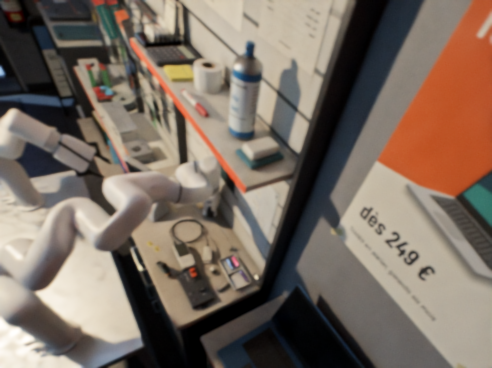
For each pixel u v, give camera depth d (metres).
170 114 1.388
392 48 0.441
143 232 1.146
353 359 0.749
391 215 0.549
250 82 0.587
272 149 0.647
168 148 1.629
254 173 0.634
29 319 0.741
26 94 2.997
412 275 0.558
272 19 0.590
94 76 1.899
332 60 0.458
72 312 1.023
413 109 0.444
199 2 0.806
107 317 1.034
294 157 0.694
